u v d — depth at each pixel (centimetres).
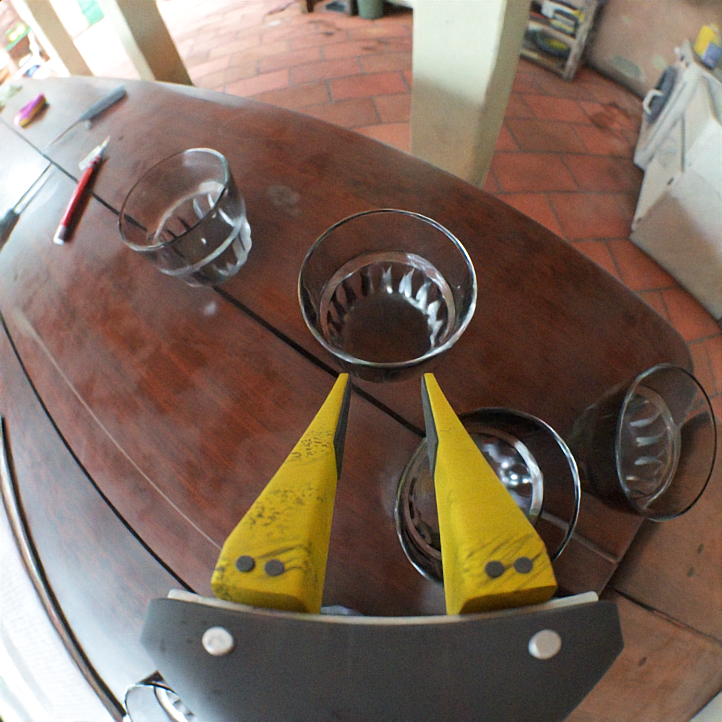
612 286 26.5
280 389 25.9
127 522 24.1
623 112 137.5
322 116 137.7
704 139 59.3
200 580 22.4
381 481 23.9
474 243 28.0
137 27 90.3
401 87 141.6
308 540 7.7
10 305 30.5
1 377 27.9
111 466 24.9
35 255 32.1
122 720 16.9
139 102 38.5
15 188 37.9
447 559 8.5
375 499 23.6
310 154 31.6
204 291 28.3
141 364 27.0
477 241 28.1
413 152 94.1
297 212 29.7
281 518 8.2
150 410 26.0
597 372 24.8
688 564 20.7
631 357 24.9
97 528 23.4
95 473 24.8
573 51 122.9
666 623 19.3
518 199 120.7
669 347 24.8
